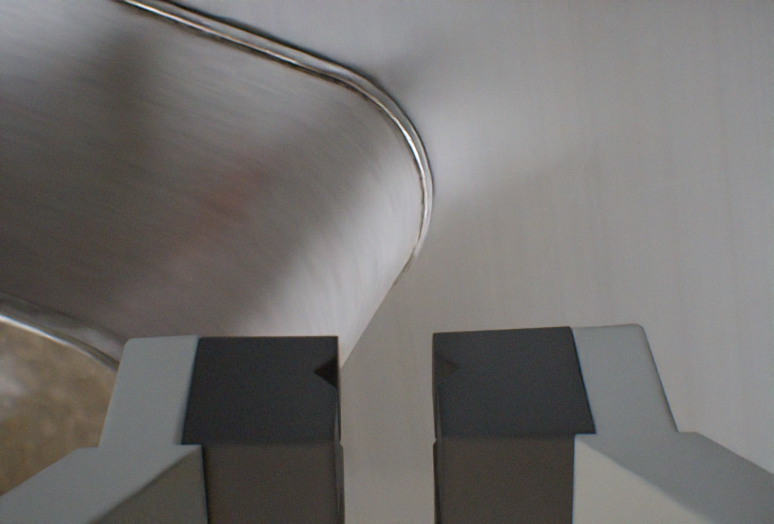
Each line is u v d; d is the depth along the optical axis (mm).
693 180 287
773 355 295
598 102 286
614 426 106
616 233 293
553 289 299
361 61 293
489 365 114
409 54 290
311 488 107
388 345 309
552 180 292
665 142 286
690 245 291
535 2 283
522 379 112
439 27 288
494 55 287
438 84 291
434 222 300
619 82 284
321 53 294
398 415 314
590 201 292
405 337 308
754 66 279
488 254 299
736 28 277
